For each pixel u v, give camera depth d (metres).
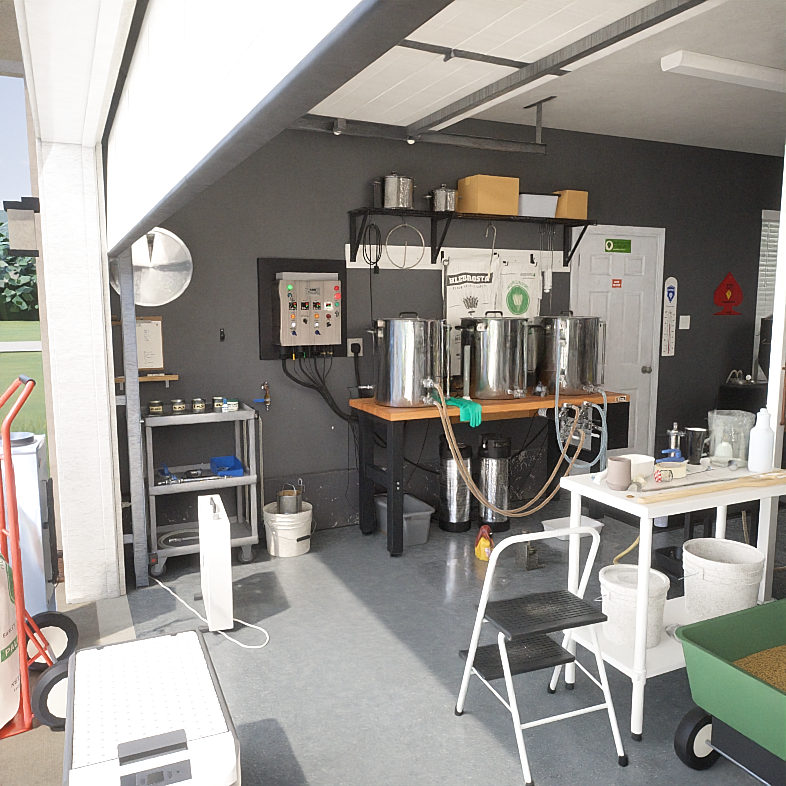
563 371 4.759
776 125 5.119
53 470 4.109
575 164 5.316
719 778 2.270
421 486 4.999
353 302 4.685
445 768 2.321
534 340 4.938
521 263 5.158
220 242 4.270
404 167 4.724
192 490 3.881
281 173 4.377
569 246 5.384
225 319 4.339
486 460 4.608
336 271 4.568
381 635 3.237
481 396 4.585
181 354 4.251
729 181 6.019
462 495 4.623
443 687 2.804
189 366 4.280
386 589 3.748
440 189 4.566
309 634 3.247
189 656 2.120
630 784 2.243
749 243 6.213
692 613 2.835
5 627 2.473
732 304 6.200
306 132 4.413
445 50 2.770
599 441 4.746
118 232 2.783
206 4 1.080
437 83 3.205
